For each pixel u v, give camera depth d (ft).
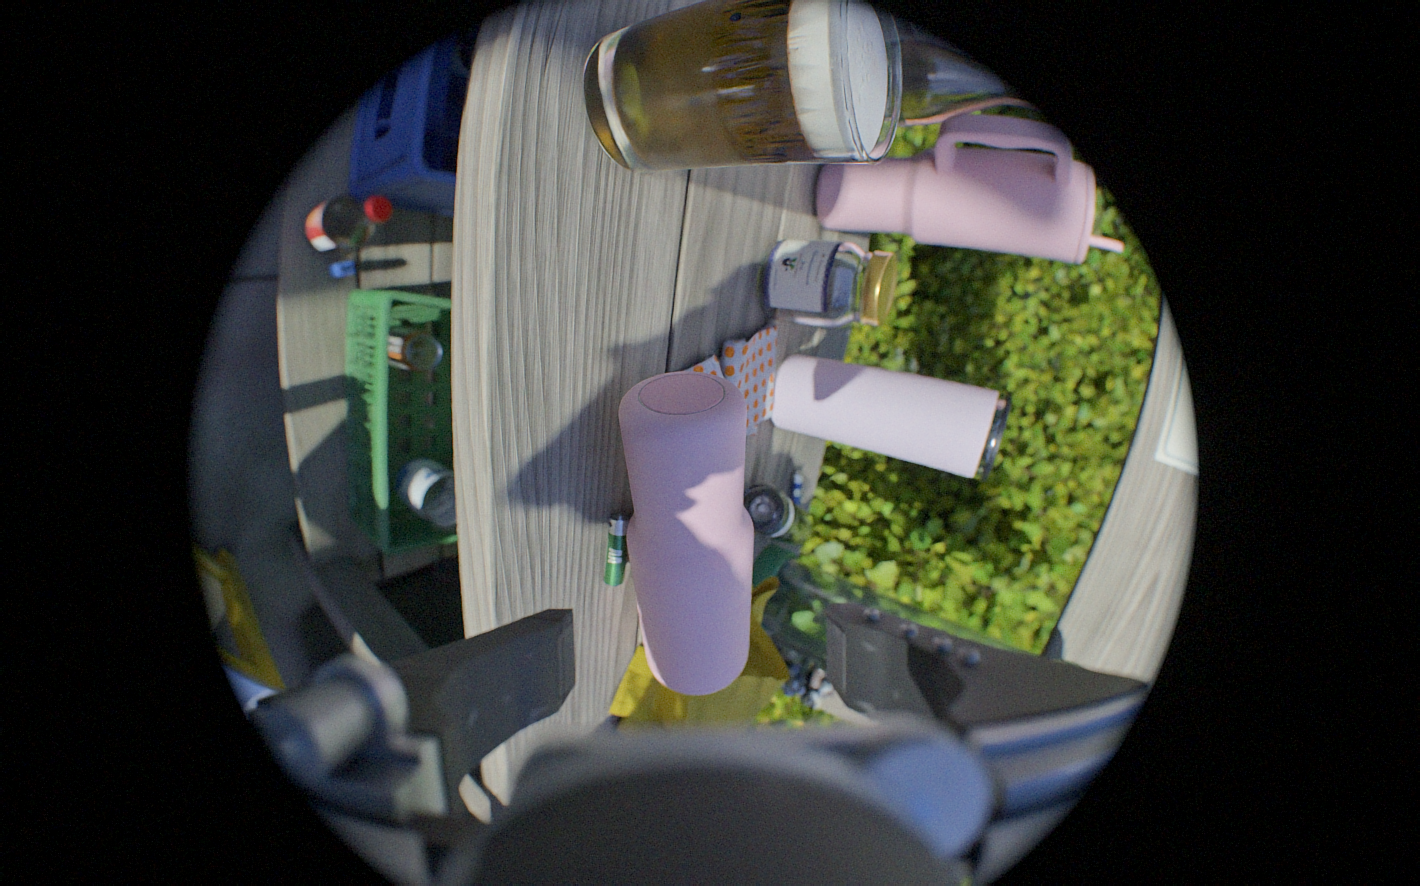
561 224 0.653
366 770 0.183
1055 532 3.516
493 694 0.334
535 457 0.748
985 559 3.561
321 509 2.265
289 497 2.576
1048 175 0.906
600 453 0.875
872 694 0.368
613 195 0.713
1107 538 1.311
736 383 1.135
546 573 0.848
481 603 0.779
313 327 1.992
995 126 0.862
